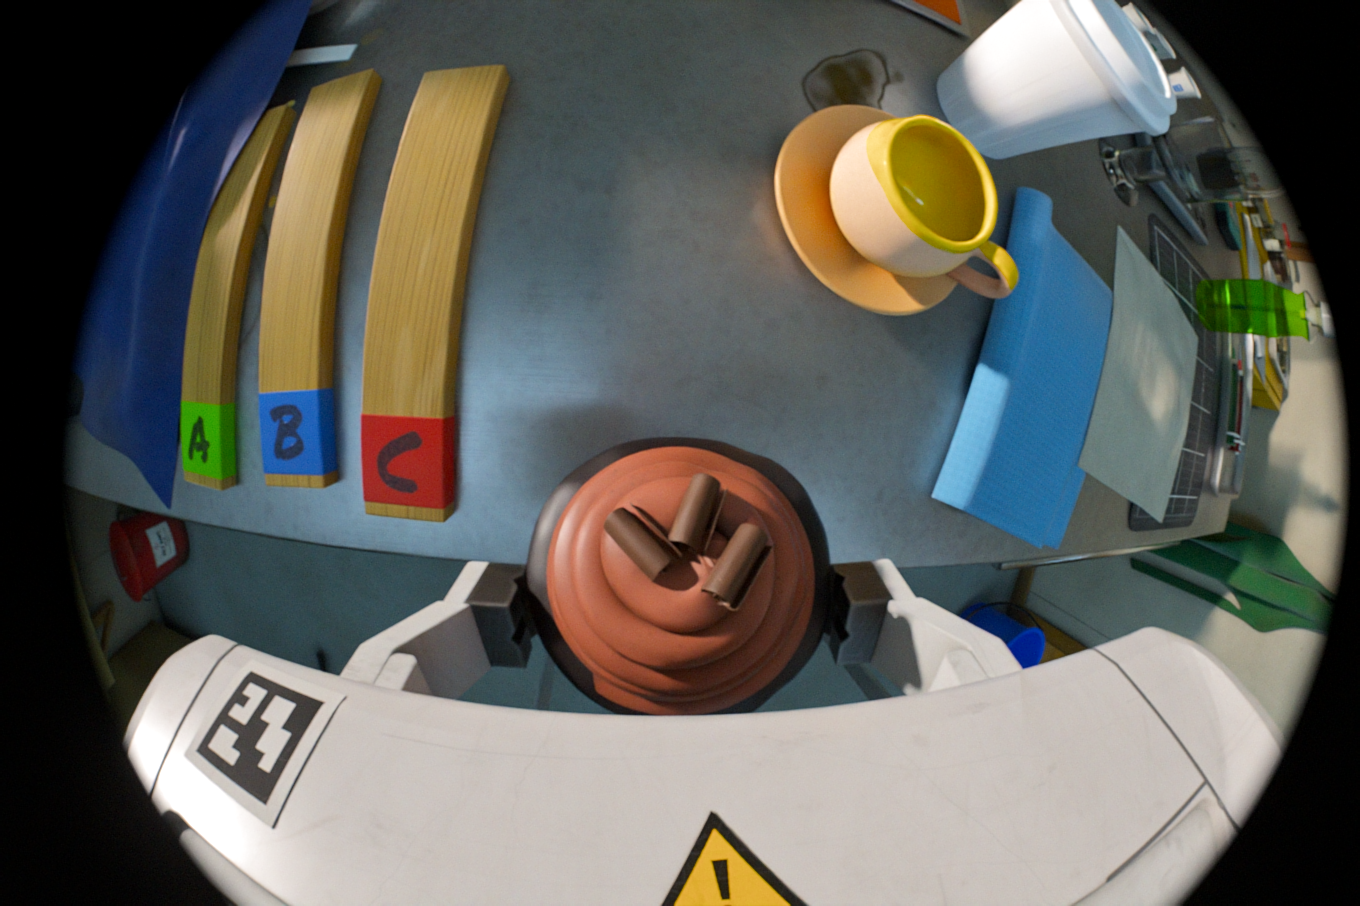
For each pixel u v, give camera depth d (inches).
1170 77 7.50
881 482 9.10
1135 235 9.39
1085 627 44.04
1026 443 9.65
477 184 6.26
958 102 6.97
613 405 7.82
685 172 7.14
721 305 7.78
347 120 5.08
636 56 6.39
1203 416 11.93
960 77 6.46
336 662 41.74
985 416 8.46
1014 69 4.99
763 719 2.06
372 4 4.51
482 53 5.76
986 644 2.78
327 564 39.52
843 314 8.21
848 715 2.05
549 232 6.97
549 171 6.70
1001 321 8.33
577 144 6.67
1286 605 14.13
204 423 5.57
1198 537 27.27
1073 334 9.38
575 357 7.52
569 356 7.50
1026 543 10.43
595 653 2.97
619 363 7.68
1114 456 10.64
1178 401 10.79
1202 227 9.22
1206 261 10.70
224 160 4.28
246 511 6.64
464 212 6.13
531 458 7.74
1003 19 4.53
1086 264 9.11
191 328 5.05
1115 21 2.65
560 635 3.44
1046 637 49.85
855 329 8.32
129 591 21.70
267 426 6.02
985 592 56.58
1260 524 20.78
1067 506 10.52
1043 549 10.65
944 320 8.63
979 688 2.11
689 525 2.79
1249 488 22.65
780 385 8.28
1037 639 48.67
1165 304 10.05
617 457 3.99
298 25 3.18
